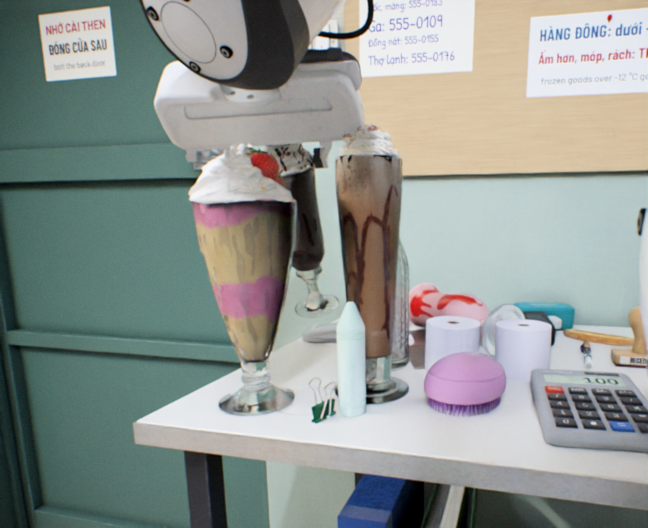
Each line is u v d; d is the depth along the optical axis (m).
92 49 1.102
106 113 1.122
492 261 0.826
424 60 0.784
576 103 0.742
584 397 0.417
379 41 0.796
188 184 1.103
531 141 0.767
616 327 0.788
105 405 1.276
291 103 0.447
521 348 0.511
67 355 1.278
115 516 1.337
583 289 0.799
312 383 0.506
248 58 0.255
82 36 1.102
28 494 1.364
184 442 0.398
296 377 0.526
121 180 1.135
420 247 0.852
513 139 0.773
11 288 1.284
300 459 0.373
